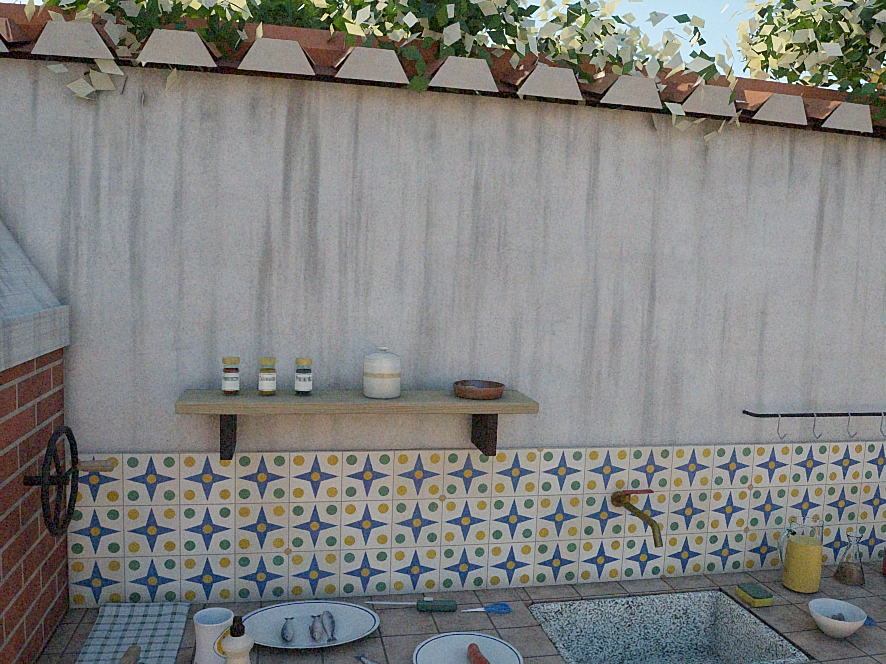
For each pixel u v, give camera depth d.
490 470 2.103
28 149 1.773
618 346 2.164
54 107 1.776
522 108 2.029
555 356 2.125
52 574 1.758
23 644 1.549
